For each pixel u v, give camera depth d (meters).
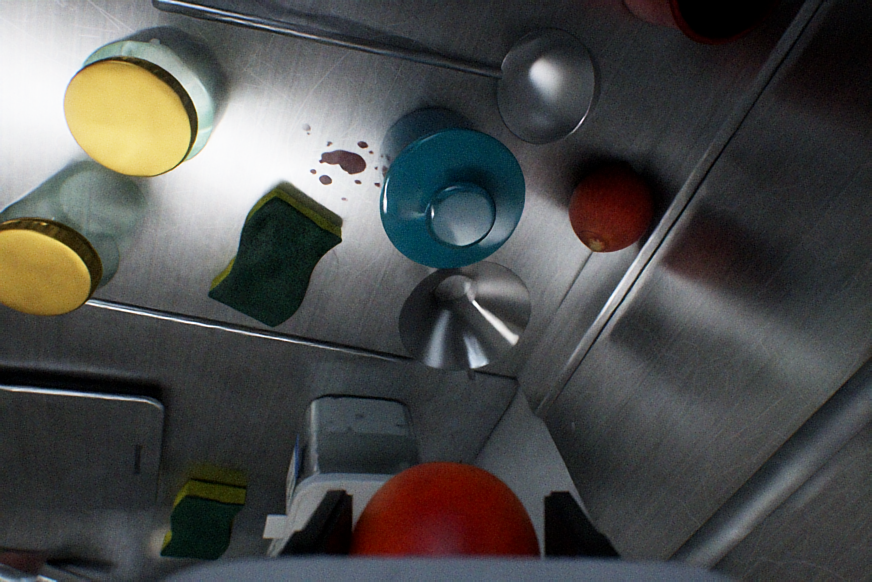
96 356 0.460
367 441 0.514
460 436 0.618
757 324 0.343
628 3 0.376
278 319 0.445
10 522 0.548
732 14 0.352
